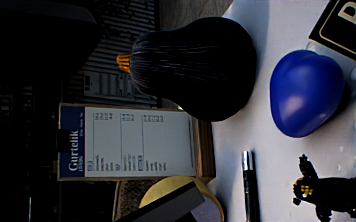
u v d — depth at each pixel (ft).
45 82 19.110
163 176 1.557
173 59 1.157
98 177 1.472
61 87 10.638
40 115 18.723
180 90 1.206
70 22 0.264
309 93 0.751
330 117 0.864
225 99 1.215
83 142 1.490
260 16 1.201
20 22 0.233
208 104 1.216
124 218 0.219
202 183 1.495
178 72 1.169
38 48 0.267
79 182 11.143
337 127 0.841
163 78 1.182
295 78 0.766
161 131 1.609
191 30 1.178
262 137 1.181
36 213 17.867
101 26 12.316
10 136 17.252
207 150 1.583
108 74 11.957
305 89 0.753
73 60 0.309
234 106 1.257
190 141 1.639
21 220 17.532
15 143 17.991
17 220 17.458
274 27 1.115
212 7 8.015
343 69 0.823
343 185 0.746
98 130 1.522
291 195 1.018
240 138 1.340
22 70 0.281
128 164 1.523
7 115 17.590
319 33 0.643
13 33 0.238
